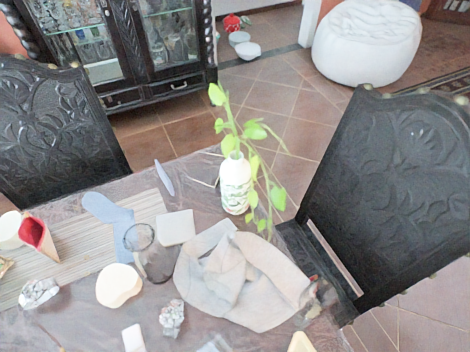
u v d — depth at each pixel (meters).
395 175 0.676
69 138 0.968
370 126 0.705
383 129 0.673
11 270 0.741
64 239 0.796
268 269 0.727
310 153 2.049
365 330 1.338
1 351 0.629
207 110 2.347
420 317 1.374
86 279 0.729
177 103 2.404
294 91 2.516
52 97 0.862
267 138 2.144
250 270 0.733
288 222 1.177
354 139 0.765
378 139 0.693
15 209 1.745
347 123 0.774
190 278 0.727
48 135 0.928
